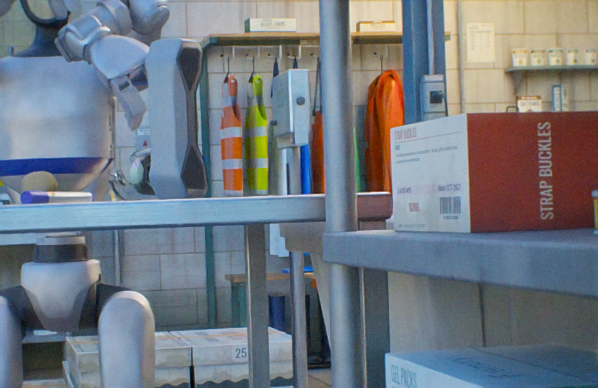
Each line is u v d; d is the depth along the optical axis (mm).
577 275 793
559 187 1147
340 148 1390
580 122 1151
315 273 2150
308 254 7396
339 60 1388
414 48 5417
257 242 2172
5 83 2338
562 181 1148
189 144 1783
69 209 1415
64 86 2325
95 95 2334
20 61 2350
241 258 7799
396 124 7435
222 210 1446
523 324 1591
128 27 2168
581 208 1152
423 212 1238
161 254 7711
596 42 8206
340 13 1389
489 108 8078
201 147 7750
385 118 7437
